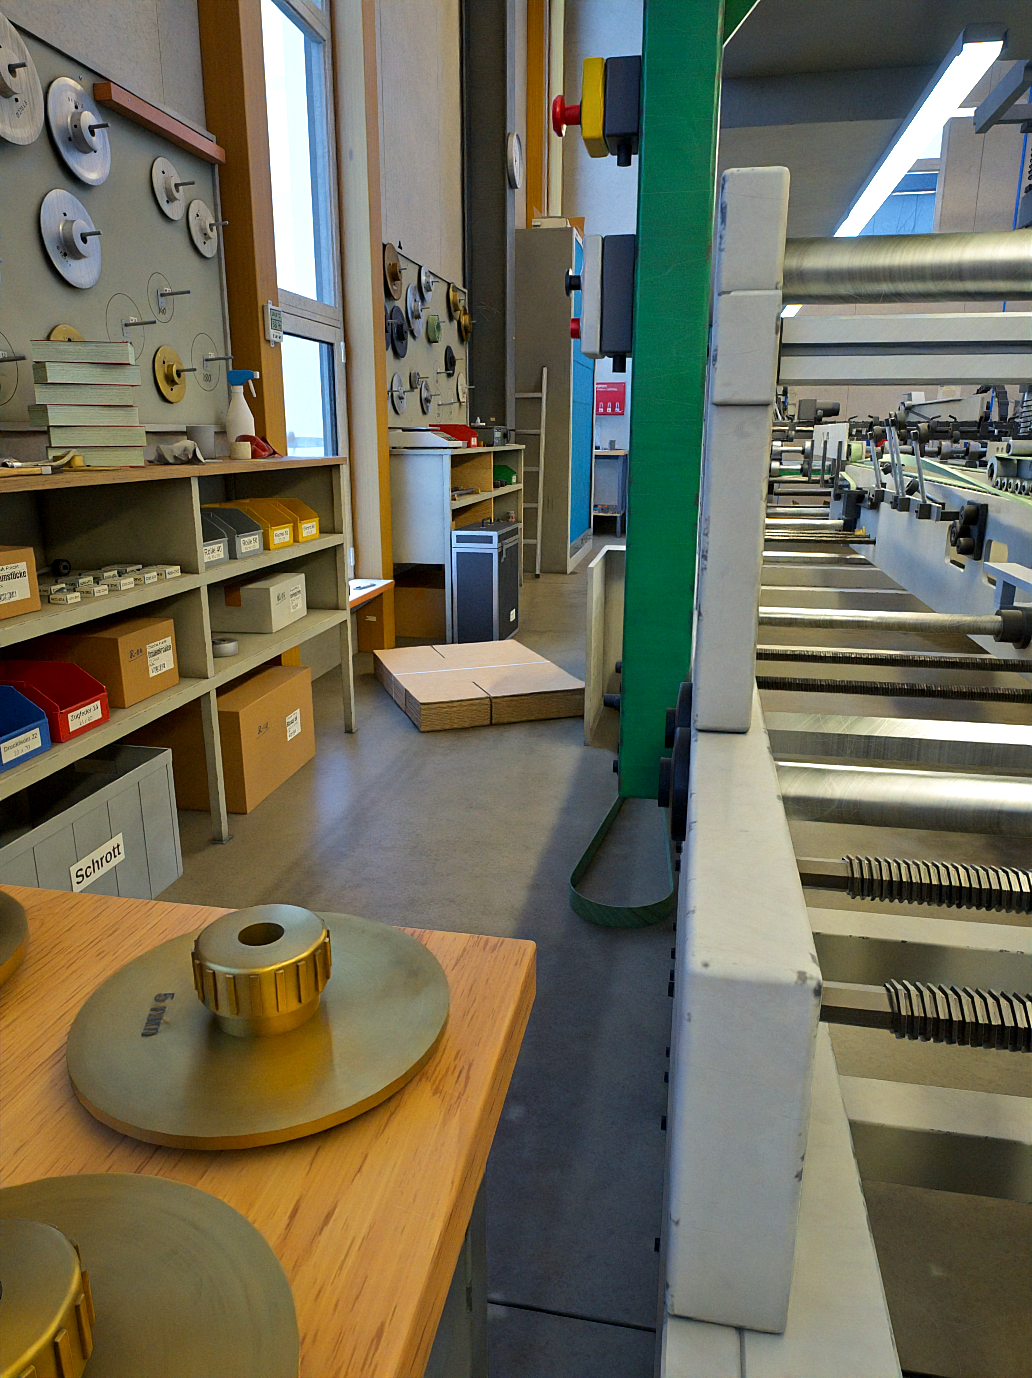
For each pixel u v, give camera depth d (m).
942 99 1.562
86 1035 0.332
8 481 1.552
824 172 2.192
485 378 6.243
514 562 4.709
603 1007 1.701
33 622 1.646
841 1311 0.308
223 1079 0.311
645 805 2.627
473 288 6.107
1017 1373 1.034
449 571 4.470
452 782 2.798
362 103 3.814
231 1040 0.331
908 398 6.531
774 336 0.417
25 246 2.100
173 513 2.169
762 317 0.416
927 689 1.399
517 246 6.422
